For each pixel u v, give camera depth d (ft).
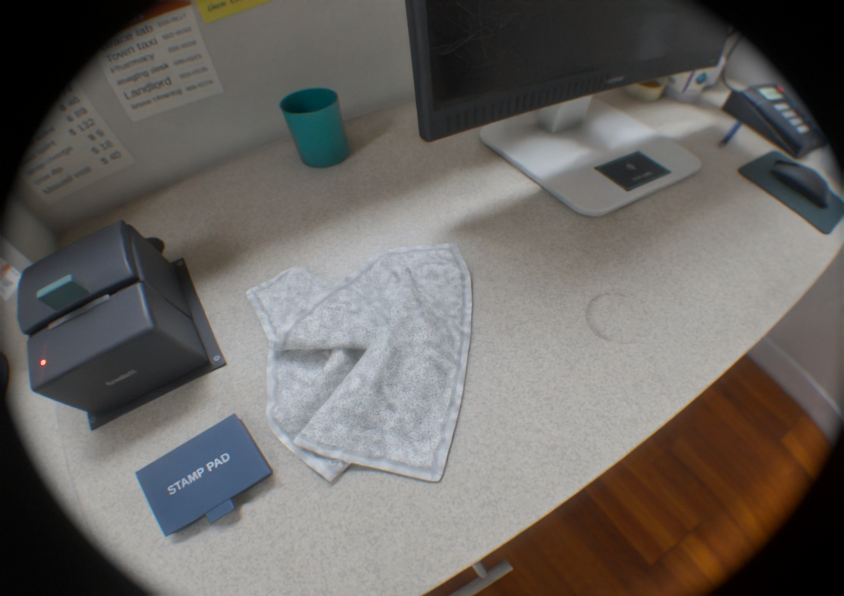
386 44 1.717
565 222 1.477
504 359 1.153
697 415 3.306
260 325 1.241
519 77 1.199
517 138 1.739
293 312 1.226
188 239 1.477
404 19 1.651
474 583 1.042
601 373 1.119
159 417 1.063
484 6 0.946
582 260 1.366
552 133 1.762
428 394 1.050
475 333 1.206
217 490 0.905
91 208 1.562
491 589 2.601
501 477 0.963
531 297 1.280
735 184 1.614
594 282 1.309
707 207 1.523
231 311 1.275
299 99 1.579
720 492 2.902
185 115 1.497
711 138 1.832
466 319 1.219
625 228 1.454
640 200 1.546
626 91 2.095
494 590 2.596
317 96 1.591
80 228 1.552
